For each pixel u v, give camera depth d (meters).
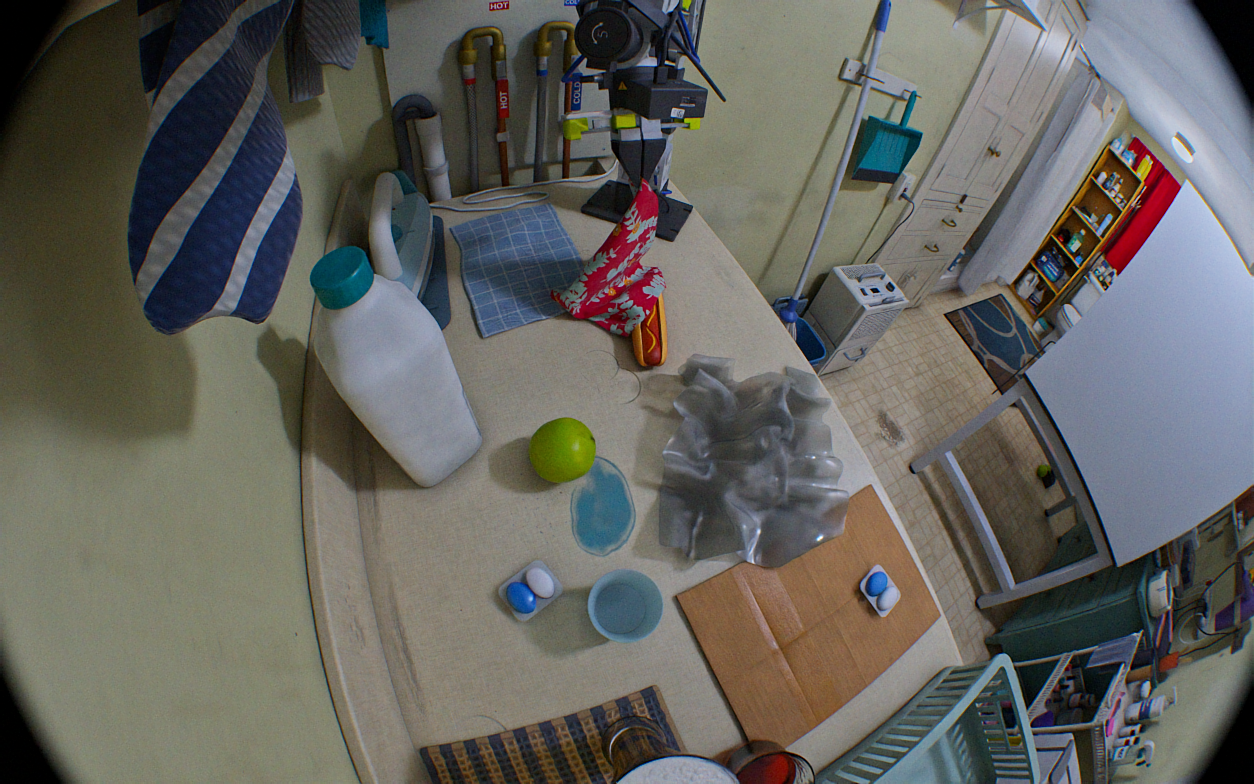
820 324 1.612
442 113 0.607
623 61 0.329
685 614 0.385
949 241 1.660
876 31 0.652
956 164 1.176
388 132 0.599
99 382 0.088
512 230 0.653
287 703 0.167
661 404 0.518
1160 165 0.893
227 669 0.129
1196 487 0.335
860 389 1.775
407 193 0.581
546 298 0.589
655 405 0.516
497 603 0.373
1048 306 2.339
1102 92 0.851
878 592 0.391
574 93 0.609
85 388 0.076
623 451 0.479
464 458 0.436
